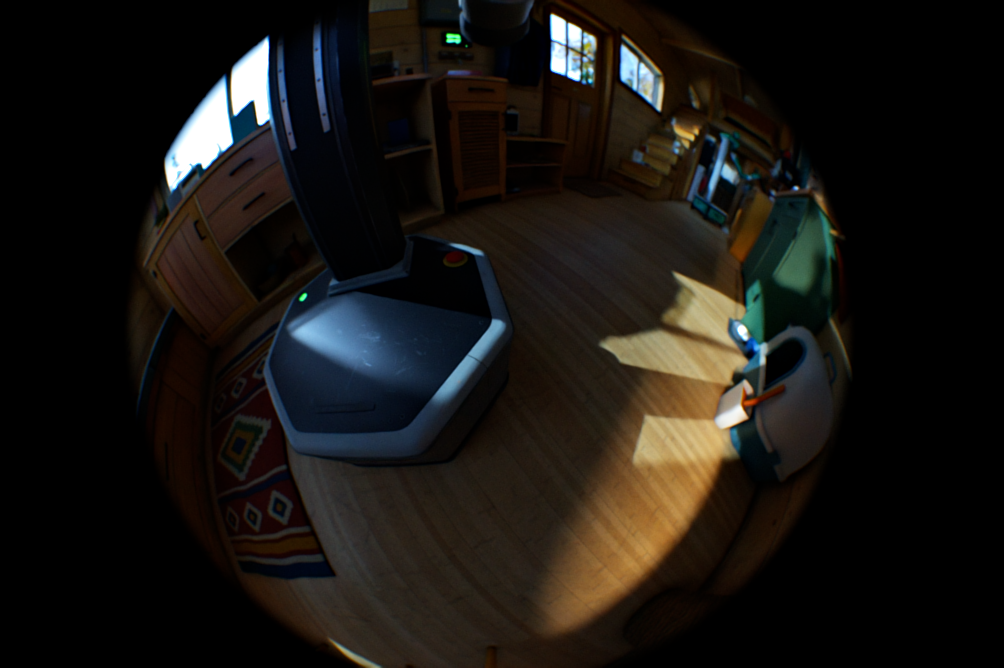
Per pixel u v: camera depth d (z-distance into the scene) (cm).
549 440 41.8
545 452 40.2
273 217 65.7
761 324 46.6
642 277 76.5
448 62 52.1
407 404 22.1
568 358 54.3
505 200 124.3
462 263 37.2
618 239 96.5
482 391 29.7
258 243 64.8
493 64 61.0
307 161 15.4
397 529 28.6
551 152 121.2
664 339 56.7
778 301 33.1
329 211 22.9
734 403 30.6
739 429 28.3
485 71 64.7
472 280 34.5
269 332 60.7
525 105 95.4
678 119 130.1
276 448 34.1
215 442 25.0
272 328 62.1
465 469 38.4
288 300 73.7
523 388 49.7
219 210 23.9
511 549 26.9
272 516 20.2
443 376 24.3
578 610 13.1
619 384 48.8
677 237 111.5
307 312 31.6
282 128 9.2
